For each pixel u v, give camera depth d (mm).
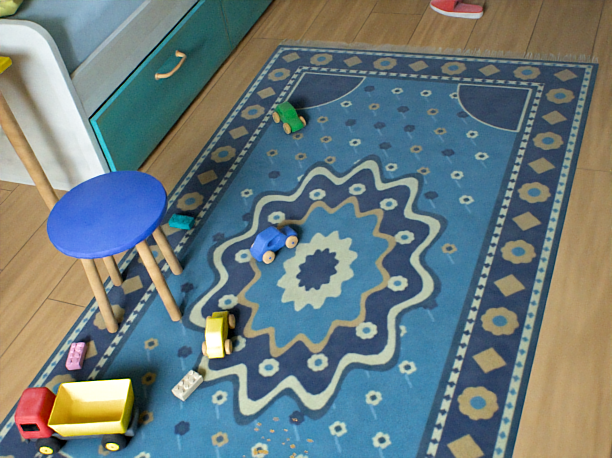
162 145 2323
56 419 1516
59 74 1885
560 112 2096
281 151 2183
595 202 1835
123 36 2089
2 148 2208
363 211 1940
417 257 1791
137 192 1661
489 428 1442
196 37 2398
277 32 2714
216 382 1628
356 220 1920
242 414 1558
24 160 1932
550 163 1951
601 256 1710
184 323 1767
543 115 2099
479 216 1856
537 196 1872
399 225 1880
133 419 1541
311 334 1678
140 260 1950
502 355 1554
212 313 1775
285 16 2791
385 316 1679
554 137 2023
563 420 1435
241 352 1676
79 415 1556
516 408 1468
